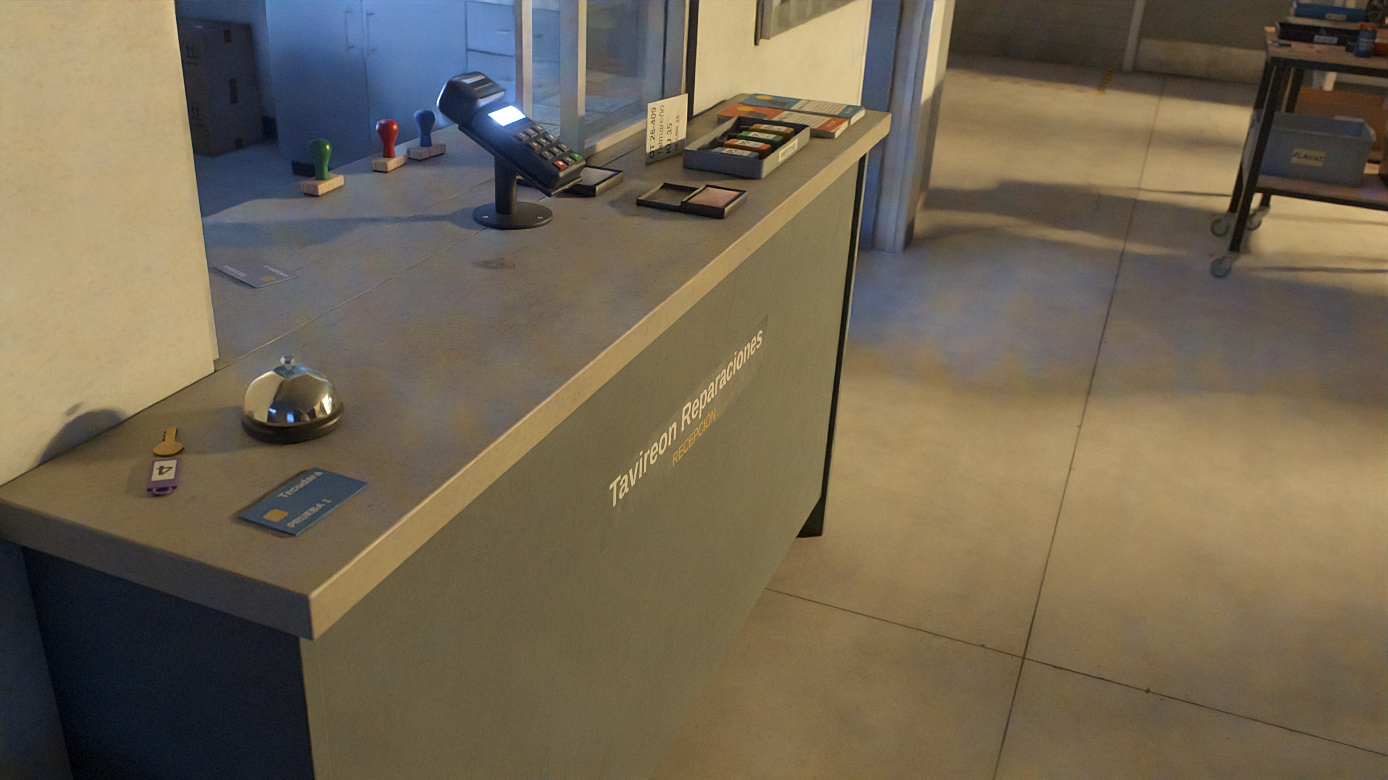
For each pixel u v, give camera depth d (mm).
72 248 938
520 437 1062
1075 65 8045
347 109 4576
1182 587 2512
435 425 1041
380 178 1697
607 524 1422
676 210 1625
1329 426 3244
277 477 949
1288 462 3043
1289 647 2343
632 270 1413
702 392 1658
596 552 1409
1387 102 4714
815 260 2105
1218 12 7613
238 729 931
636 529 1522
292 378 1000
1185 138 6263
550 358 1178
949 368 3461
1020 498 2812
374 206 1581
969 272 4212
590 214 1597
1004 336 3700
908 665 2234
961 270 4227
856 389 3302
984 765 2006
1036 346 3642
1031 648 2299
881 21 4004
